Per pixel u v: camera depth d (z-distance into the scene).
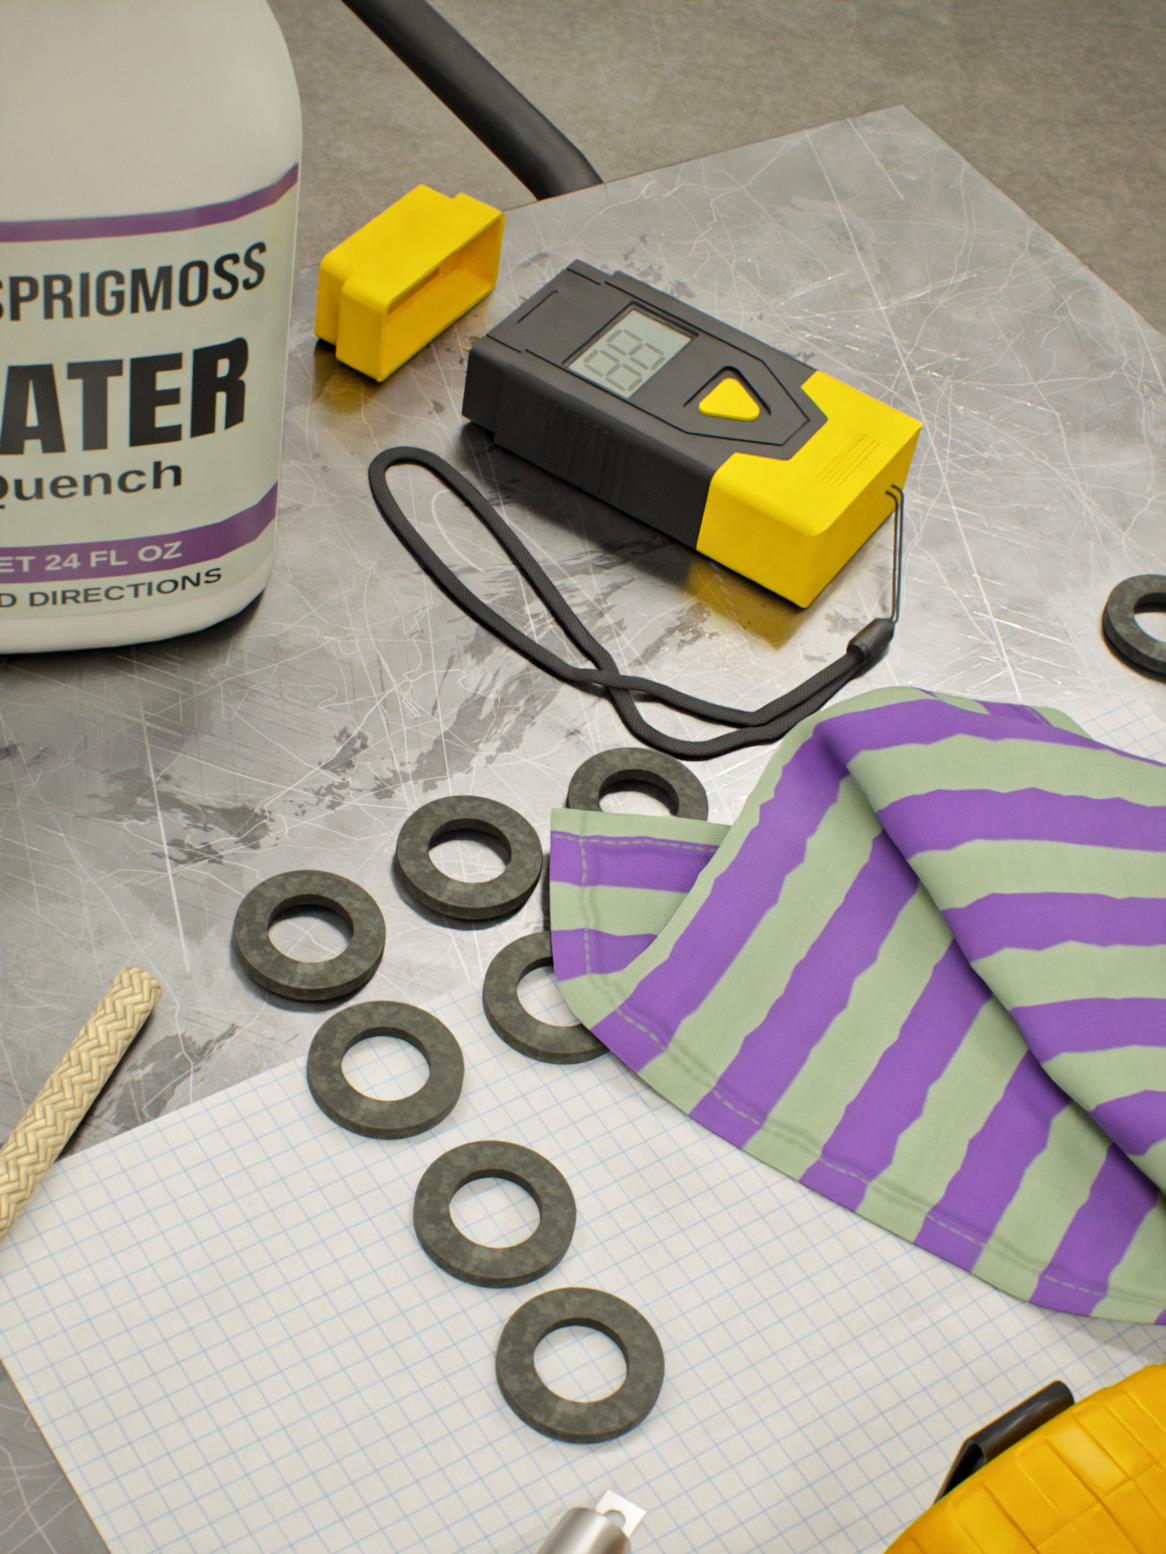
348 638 0.571
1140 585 0.610
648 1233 0.479
